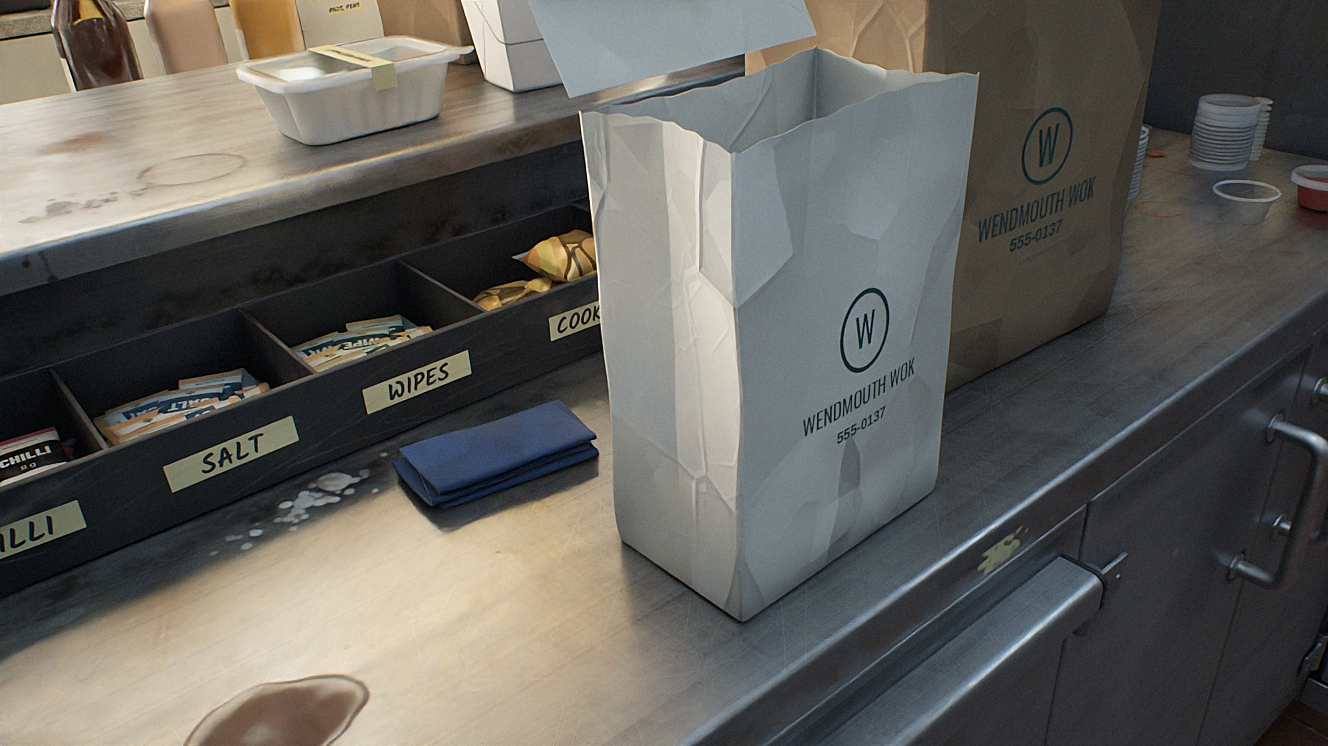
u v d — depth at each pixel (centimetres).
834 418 55.3
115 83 123.9
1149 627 90.8
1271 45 122.7
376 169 86.1
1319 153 122.7
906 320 57.2
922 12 62.1
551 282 90.0
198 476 67.3
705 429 53.8
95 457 62.7
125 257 76.0
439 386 77.1
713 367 51.5
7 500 60.3
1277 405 92.4
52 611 61.1
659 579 61.0
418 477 69.6
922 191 54.7
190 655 57.3
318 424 71.7
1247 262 96.1
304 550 65.1
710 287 49.2
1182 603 94.8
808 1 69.6
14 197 81.4
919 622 61.6
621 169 51.1
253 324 78.9
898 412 59.8
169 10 125.6
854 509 60.7
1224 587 102.1
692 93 55.7
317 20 267.0
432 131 92.3
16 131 99.4
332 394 71.6
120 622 60.0
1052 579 69.9
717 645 56.1
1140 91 78.5
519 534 65.4
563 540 64.7
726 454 52.9
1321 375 97.9
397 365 74.1
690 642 56.4
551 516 66.9
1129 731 98.1
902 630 60.4
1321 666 146.4
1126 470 74.4
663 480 58.8
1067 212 77.9
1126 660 89.9
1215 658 109.7
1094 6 71.7
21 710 54.3
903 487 63.8
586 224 97.3
